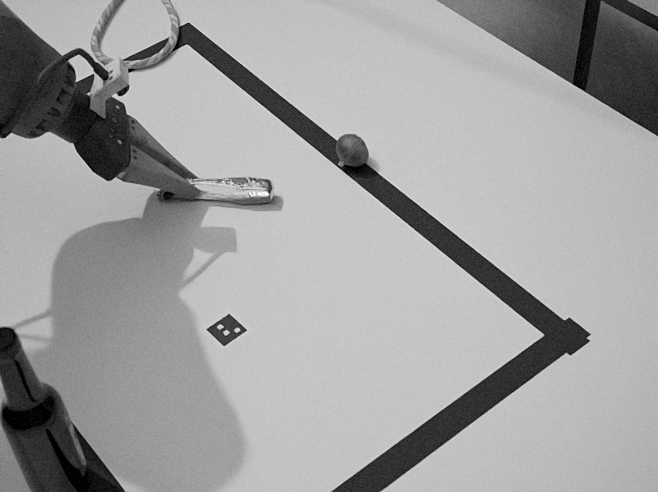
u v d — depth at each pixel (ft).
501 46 4.957
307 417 3.653
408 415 3.641
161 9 5.261
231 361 3.823
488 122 4.614
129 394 3.748
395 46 4.992
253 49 5.022
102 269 4.142
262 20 5.169
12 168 4.544
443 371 3.756
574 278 4.014
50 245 4.238
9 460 3.593
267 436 3.609
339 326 3.908
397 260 4.110
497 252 4.116
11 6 5.322
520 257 4.094
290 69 4.912
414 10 5.171
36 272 4.146
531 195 4.311
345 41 5.033
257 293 4.029
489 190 4.340
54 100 3.824
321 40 5.046
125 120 4.154
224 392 3.736
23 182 4.484
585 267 4.047
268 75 4.890
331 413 3.659
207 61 4.976
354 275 4.068
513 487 3.446
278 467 3.529
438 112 4.671
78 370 3.826
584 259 4.074
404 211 4.281
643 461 3.491
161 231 4.264
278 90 4.817
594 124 4.575
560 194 4.308
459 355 3.799
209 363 3.822
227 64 4.954
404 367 3.774
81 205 4.380
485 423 3.608
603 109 4.636
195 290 4.052
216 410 3.687
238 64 4.951
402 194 4.345
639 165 4.398
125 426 3.661
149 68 4.958
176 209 4.343
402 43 5.005
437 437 3.578
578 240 4.139
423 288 4.011
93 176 4.492
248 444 3.592
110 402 3.729
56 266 4.163
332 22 5.136
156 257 4.172
